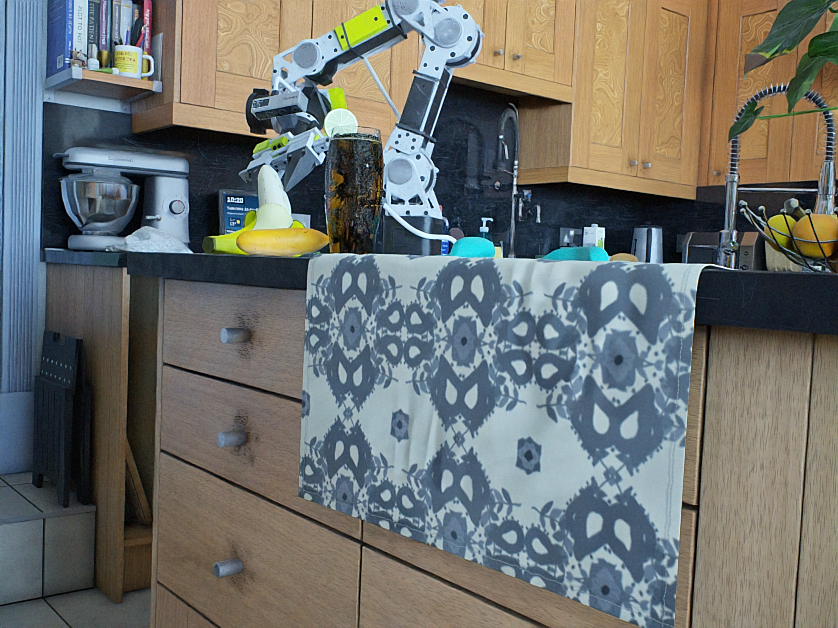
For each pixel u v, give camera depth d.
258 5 2.755
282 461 1.039
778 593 0.560
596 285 0.623
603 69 3.805
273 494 1.055
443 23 1.374
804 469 0.548
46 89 2.690
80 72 2.501
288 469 1.028
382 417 0.820
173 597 1.281
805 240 1.434
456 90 3.701
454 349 0.741
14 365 2.674
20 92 2.632
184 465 1.250
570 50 3.654
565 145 3.719
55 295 2.657
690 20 4.159
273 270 0.984
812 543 0.543
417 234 1.381
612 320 0.611
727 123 4.166
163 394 1.306
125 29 2.662
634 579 0.596
